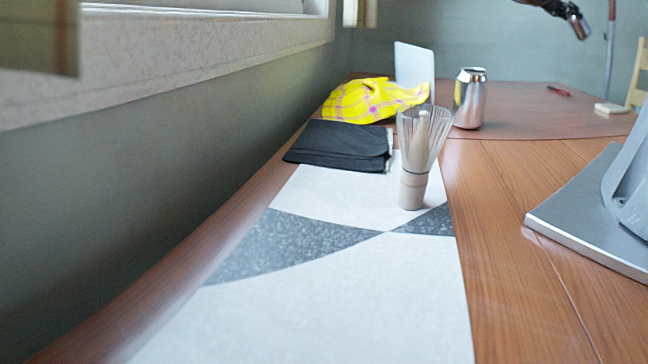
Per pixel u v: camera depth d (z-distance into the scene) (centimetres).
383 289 15.2
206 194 35.9
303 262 18.4
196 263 17.0
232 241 20.4
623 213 14.2
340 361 9.3
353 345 10.5
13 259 10.6
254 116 50.7
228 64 39.0
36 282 11.4
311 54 84.2
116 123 23.0
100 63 20.5
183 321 11.2
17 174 13.2
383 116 52.4
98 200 19.6
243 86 46.7
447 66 137.3
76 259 15.7
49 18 10.3
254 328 11.6
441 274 16.0
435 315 12.1
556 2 80.0
